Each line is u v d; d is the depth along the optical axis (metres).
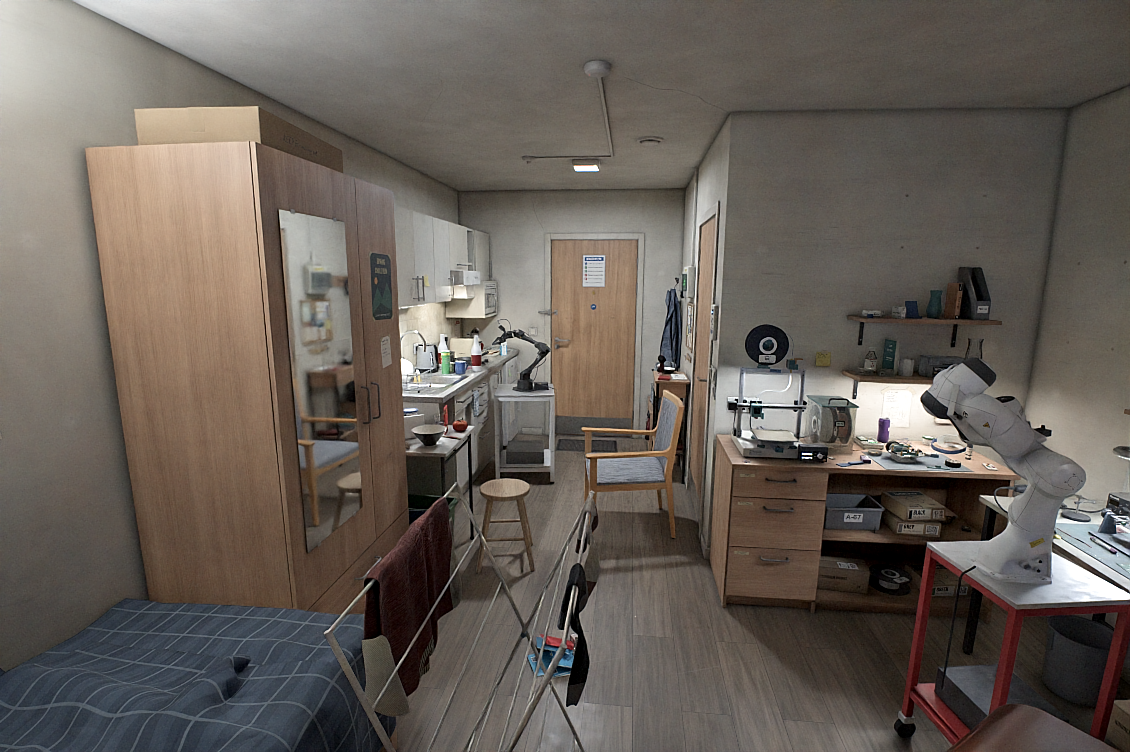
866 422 3.053
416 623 1.347
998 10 1.712
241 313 1.755
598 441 5.649
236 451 1.848
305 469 1.960
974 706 1.731
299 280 1.893
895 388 3.002
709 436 3.326
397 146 3.645
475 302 5.220
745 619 2.706
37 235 1.606
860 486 3.085
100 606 1.837
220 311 1.762
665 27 1.887
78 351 1.744
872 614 2.743
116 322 1.814
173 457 1.882
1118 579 1.674
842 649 2.481
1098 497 2.448
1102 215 2.463
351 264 2.252
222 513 1.899
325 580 2.116
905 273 2.890
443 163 4.192
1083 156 2.575
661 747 1.955
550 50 2.089
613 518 3.852
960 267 2.836
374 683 1.146
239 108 1.750
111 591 1.878
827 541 3.165
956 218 2.813
